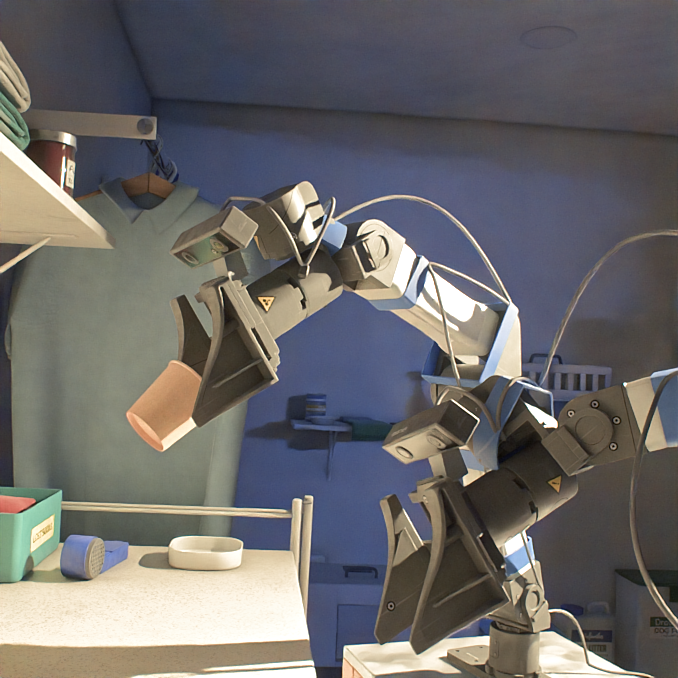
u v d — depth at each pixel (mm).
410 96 3318
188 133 3486
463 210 3556
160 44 2899
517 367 925
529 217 3577
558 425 643
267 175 3501
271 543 3409
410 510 3461
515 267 3558
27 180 881
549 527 3501
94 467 1543
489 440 672
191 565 1232
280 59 2990
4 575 1105
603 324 3573
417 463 3475
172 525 1547
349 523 3438
